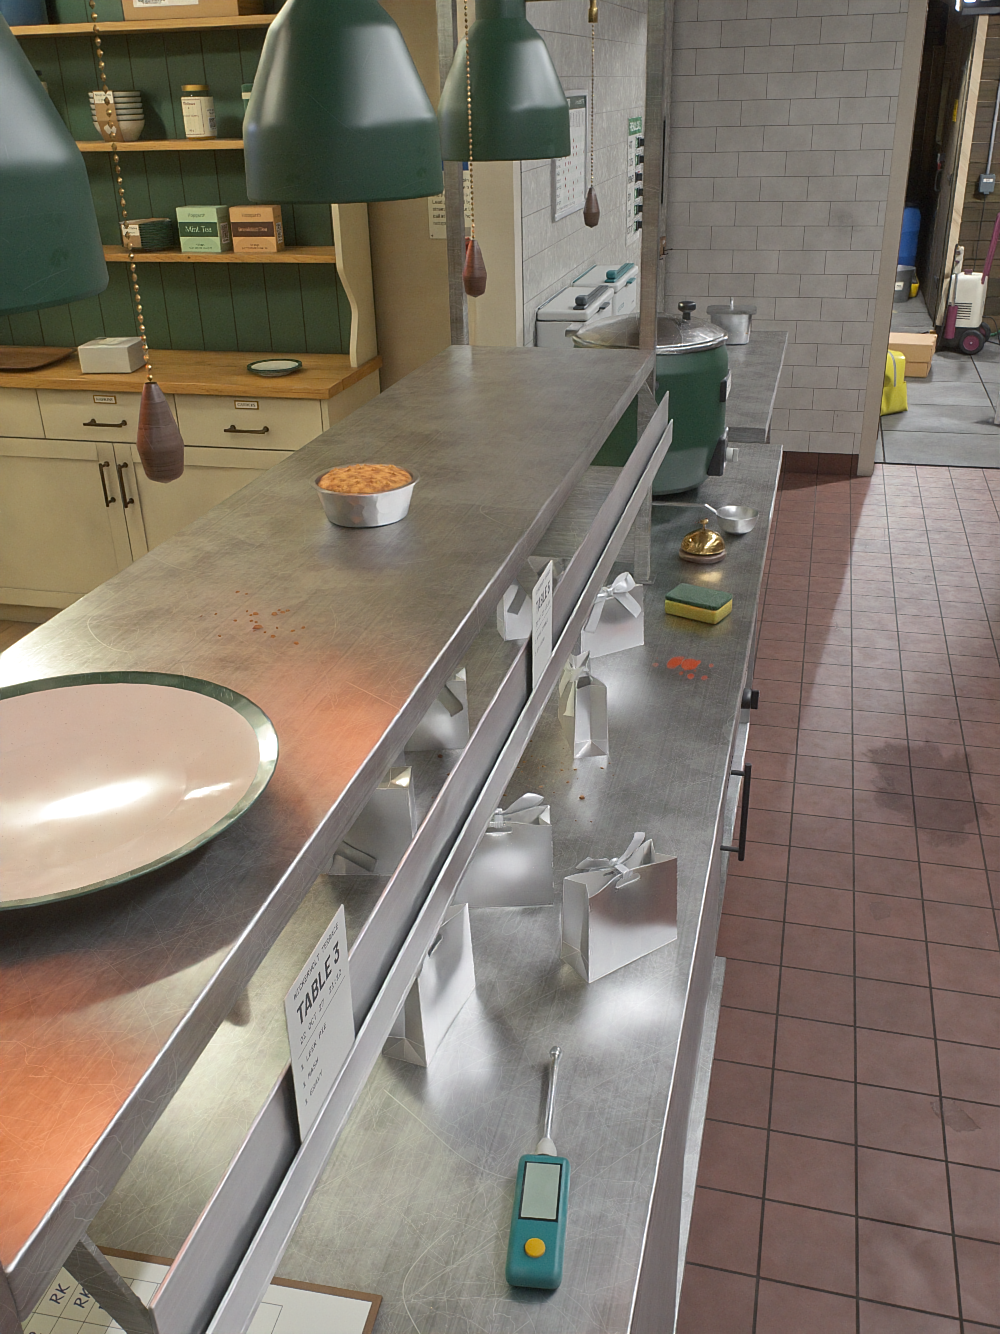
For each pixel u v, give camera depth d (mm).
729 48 4936
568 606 1222
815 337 5342
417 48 3494
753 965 2511
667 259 5359
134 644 931
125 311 4064
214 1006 579
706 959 2012
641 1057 1064
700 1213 1966
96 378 3696
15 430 3856
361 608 983
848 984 2451
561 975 1165
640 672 1757
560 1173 930
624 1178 947
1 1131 495
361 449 1417
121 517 3897
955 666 3747
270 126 987
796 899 2709
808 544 4758
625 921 1158
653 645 1840
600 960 1152
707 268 5332
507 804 1444
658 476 2443
